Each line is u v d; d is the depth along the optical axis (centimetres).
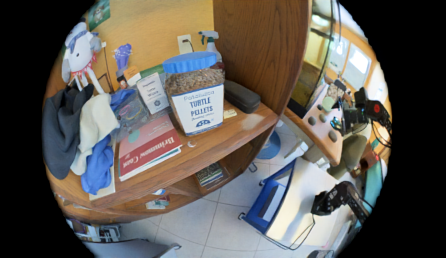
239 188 81.1
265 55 24.9
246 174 89.2
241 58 34.3
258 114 32.4
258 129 28.4
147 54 33.1
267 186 61.5
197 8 25.8
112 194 14.6
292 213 22.4
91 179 10.2
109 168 18.2
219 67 37.0
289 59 19.0
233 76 44.5
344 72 81.9
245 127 29.0
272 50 21.7
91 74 14.5
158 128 28.2
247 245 44.3
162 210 58.9
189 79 20.9
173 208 63.0
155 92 28.3
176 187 27.2
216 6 23.4
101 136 16.2
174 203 66.0
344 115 15.4
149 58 35.1
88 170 10.3
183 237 50.7
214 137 27.1
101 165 14.4
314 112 32.1
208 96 19.2
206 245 46.6
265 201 54.5
